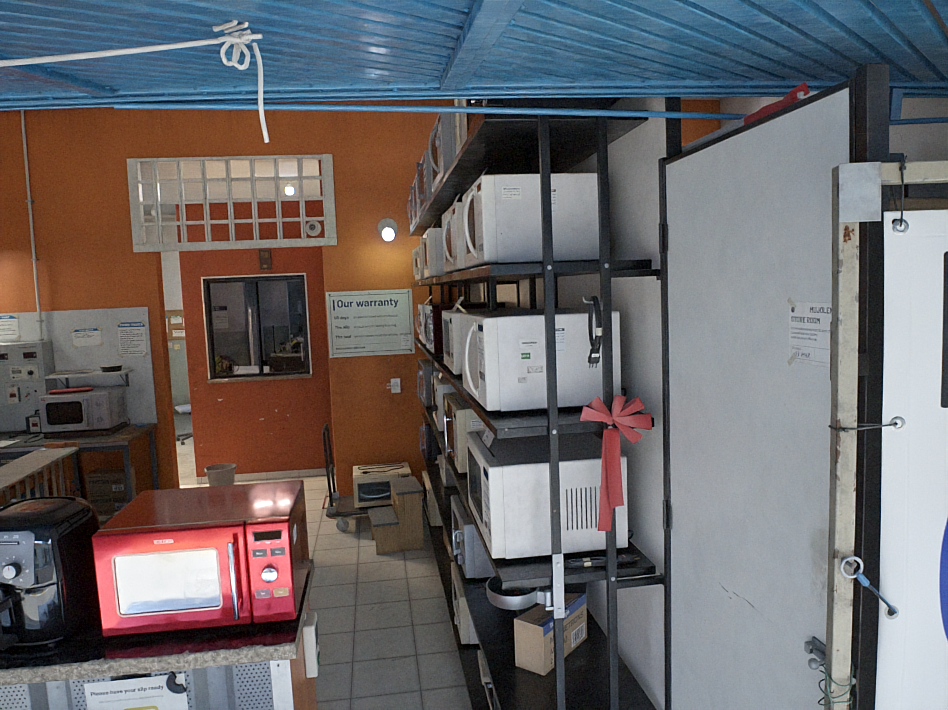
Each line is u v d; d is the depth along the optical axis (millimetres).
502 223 2125
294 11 880
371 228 5664
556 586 1938
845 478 1044
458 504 3285
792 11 933
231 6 839
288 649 1682
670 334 1815
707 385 1624
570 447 2245
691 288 1680
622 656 2435
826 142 1149
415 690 3160
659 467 2028
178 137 5386
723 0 872
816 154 1177
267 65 1285
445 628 3740
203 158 5407
